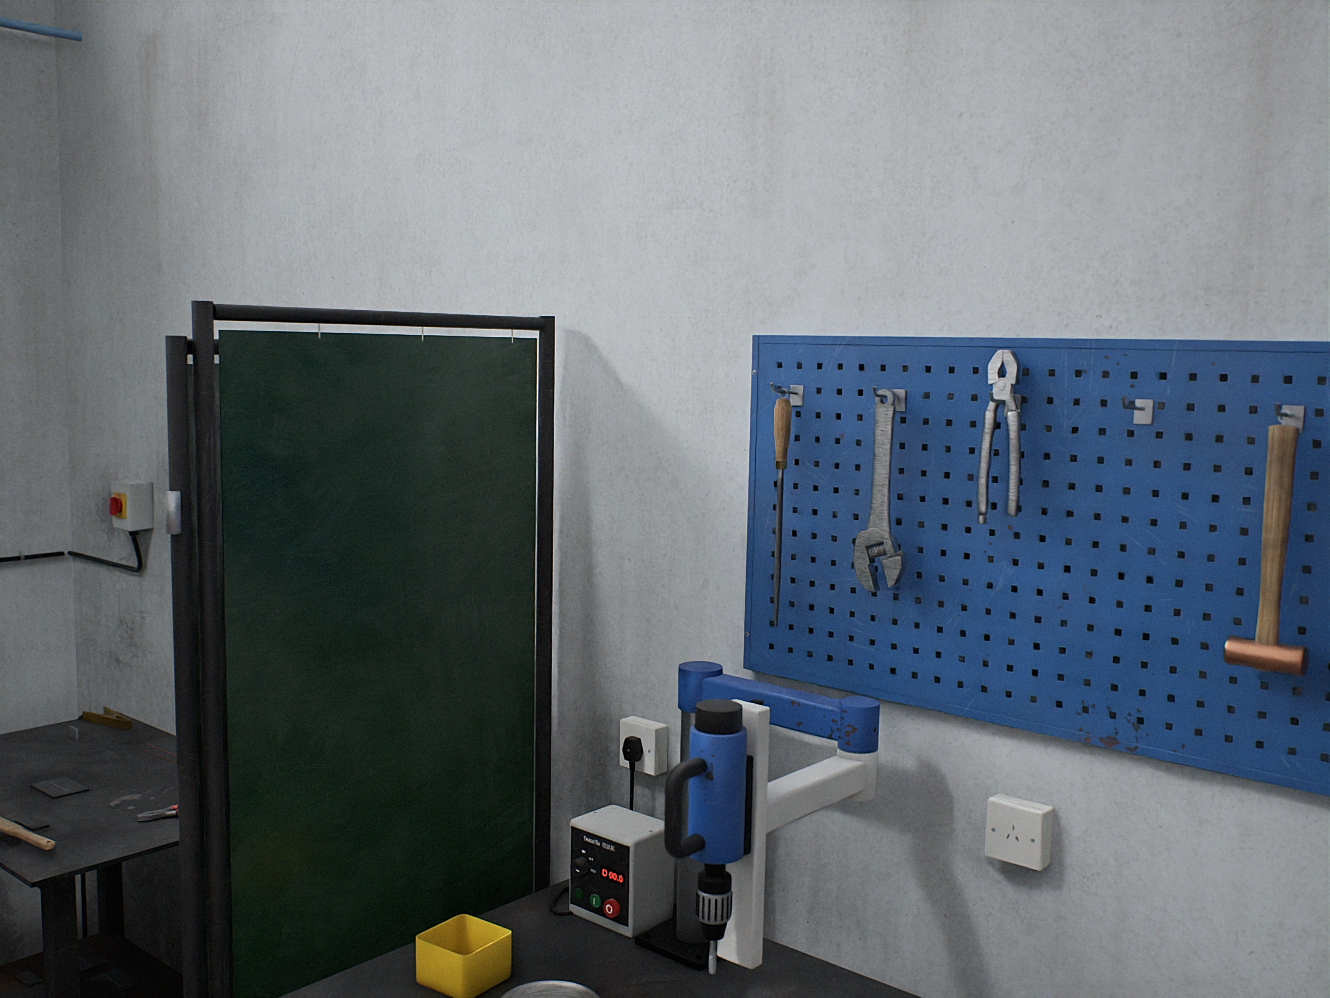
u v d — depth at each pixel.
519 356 2.316
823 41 1.982
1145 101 1.671
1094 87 1.713
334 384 2.027
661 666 2.302
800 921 2.143
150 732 3.395
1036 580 1.801
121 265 3.474
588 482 2.385
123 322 3.491
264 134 2.984
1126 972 1.779
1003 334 1.826
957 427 1.862
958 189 1.854
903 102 1.900
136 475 3.508
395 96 2.663
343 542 2.068
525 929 2.180
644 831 2.176
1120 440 1.708
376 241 2.741
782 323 2.073
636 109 2.239
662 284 2.231
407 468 2.150
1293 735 1.593
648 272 2.250
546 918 2.224
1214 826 1.685
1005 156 1.803
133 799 2.897
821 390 2.011
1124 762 1.758
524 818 2.433
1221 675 1.645
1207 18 1.613
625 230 2.277
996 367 1.779
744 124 2.091
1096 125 1.716
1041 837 1.810
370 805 2.157
